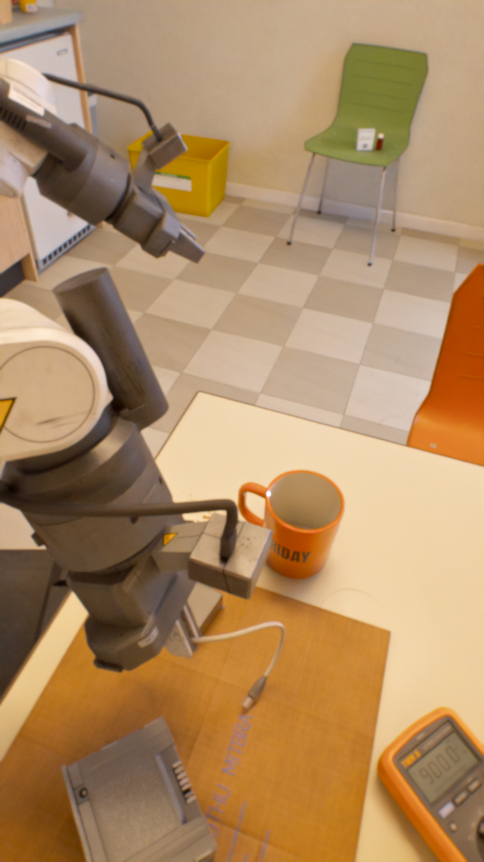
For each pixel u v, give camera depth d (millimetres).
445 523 662
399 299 2460
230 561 331
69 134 553
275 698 505
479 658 545
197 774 459
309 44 2605
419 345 2211
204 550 336
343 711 499
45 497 304
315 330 2253
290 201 3120
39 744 469
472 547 639
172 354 2093
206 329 2223
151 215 652
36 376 260
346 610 575
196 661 526
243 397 1934
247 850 424
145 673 515
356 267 2655
